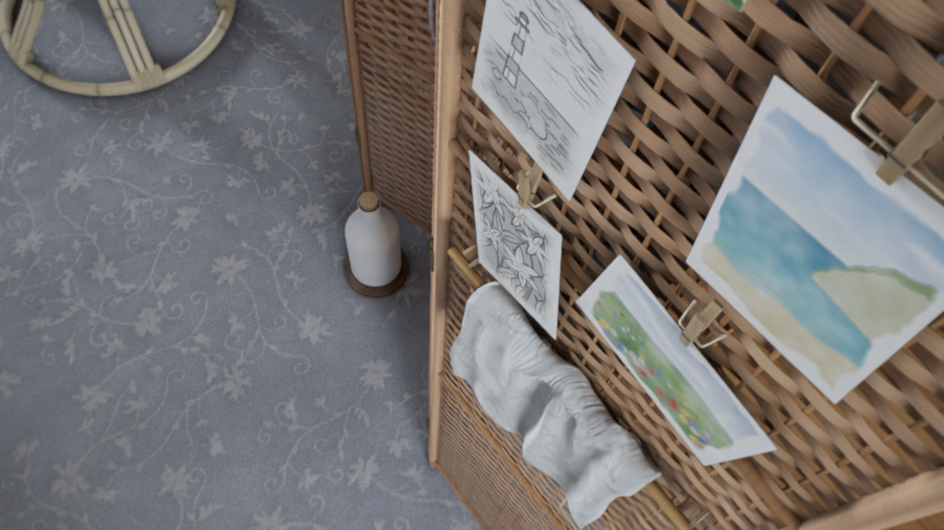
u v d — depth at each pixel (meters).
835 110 0.321
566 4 0.405
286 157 2.082
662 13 0.372
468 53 0.553
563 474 0.829
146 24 2.257
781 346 0.417
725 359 0.498
